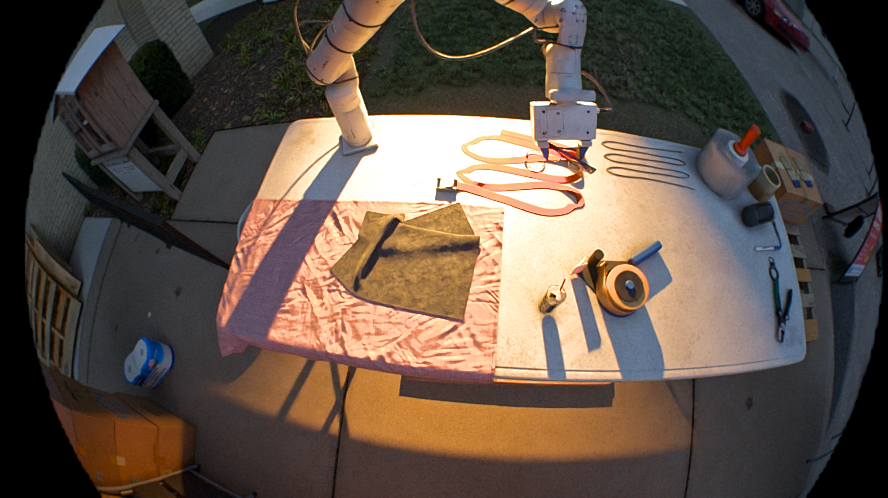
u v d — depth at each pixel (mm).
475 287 758
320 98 2150
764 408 1124
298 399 1337
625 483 1103
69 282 1460
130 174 1583
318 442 1253
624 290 671
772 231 772
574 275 758
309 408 1320
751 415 1127
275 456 1218
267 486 1150
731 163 765
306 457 1222
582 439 1214
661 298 719
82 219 1948
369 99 2112
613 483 1111
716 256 753
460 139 947
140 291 1599
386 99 2099
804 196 1179
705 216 806
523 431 1251
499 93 2063
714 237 777
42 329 945
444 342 709
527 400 1305
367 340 717
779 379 1171
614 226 806
